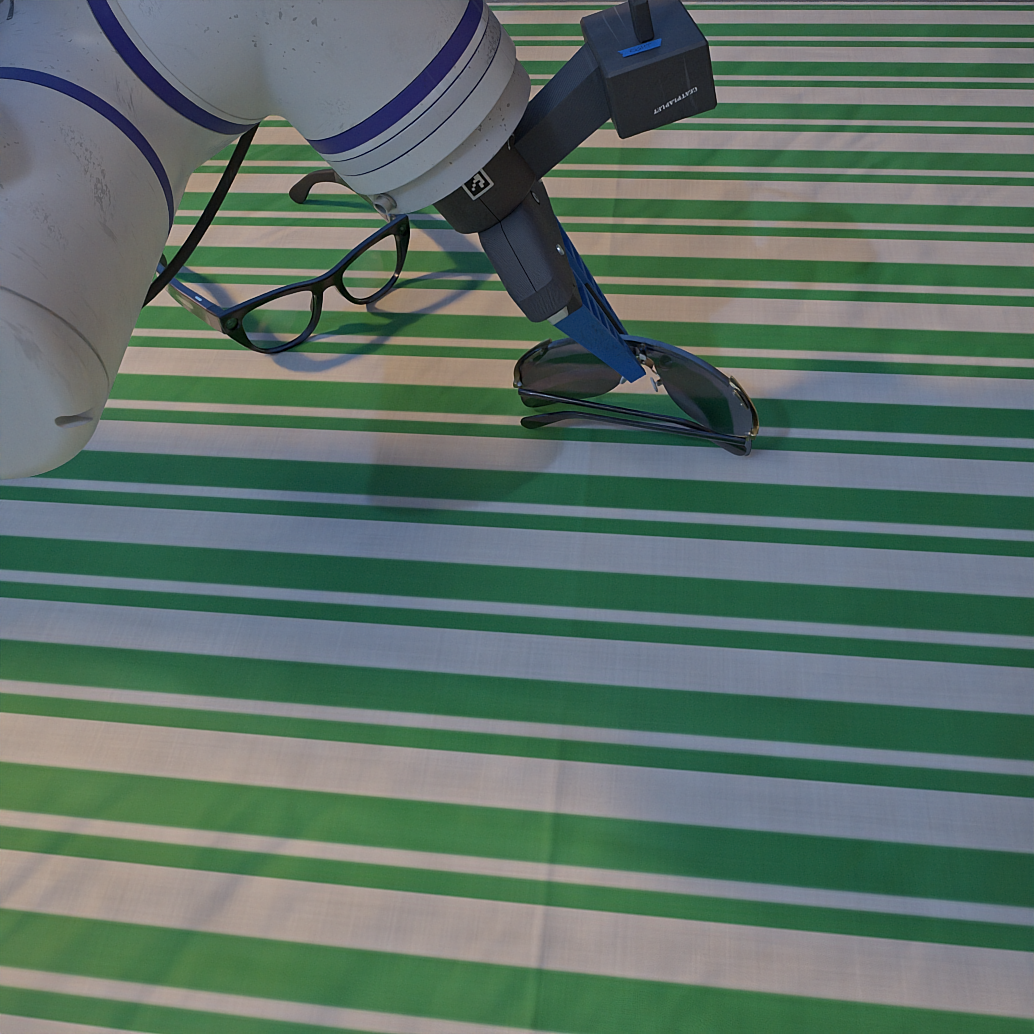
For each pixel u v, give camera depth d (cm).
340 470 61.3
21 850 47.6
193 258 75.4
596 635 53.0
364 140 42.3
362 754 49.6
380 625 54.2
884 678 50.4
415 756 49.4
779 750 48.4
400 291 71.5
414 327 69.0
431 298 70.8
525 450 61.4
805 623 52.7
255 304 64.4
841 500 57.6
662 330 67.3
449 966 43.2
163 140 41.2
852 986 41.7
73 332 33.4
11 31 39.4
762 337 66.3
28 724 51.7
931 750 47.9
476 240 74.6
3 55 38.1
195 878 46.2
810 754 48.2
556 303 47.5
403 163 43.0
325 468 61.5
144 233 38.8
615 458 60.6
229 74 40.1
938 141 79.1
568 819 46.9
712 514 57.5
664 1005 41.8
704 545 56.2
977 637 51.6
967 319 66.2
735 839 45.9
